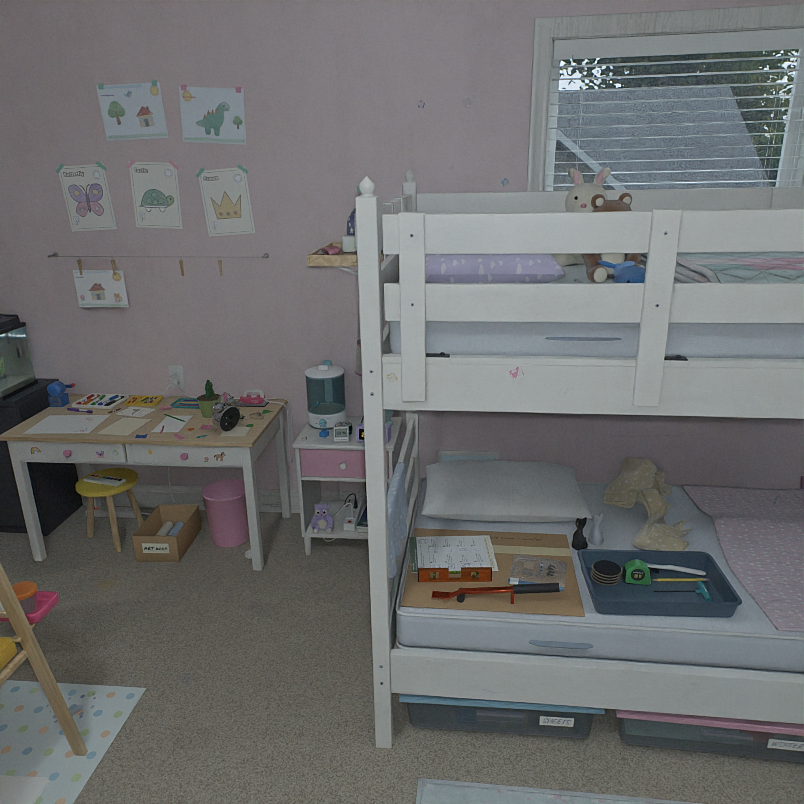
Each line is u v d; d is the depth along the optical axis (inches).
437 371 66.60
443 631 79.06
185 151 117.15
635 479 99.74
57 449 114.89
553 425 126.47
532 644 78.32
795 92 108.17
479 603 79.58
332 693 91.37
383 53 108.76
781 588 81.75
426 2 105.77
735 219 59.11
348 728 85.77
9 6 112.62
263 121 114.13
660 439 125.14
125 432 114.88
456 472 102.33
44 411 125.48
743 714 76.01
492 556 88.79
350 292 122.21
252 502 114.38
